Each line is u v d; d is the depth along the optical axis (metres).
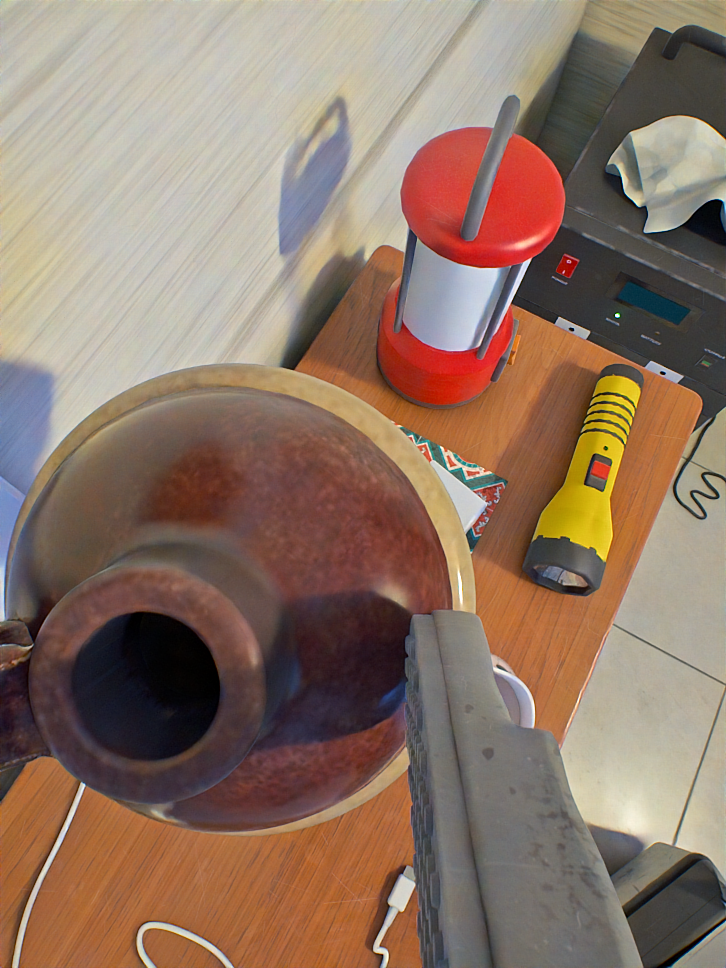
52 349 0.302
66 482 0.123
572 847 0.063
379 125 0.531
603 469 0.502
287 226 0.467
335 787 0.123
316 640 0.112
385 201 0.641
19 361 0.286
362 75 0.458
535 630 0.505
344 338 0.584
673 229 0.883
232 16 0.303
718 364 0.947
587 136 1.311
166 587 0.090
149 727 0.103
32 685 0.092
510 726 0.080
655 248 0.871
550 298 1.002
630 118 0.947
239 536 0.111
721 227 0.888
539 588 0.516
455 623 0.104
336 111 0.449
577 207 0.889
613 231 0.877
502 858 0.061
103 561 0.112
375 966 0.428
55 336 0.300
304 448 0.120
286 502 0.114
